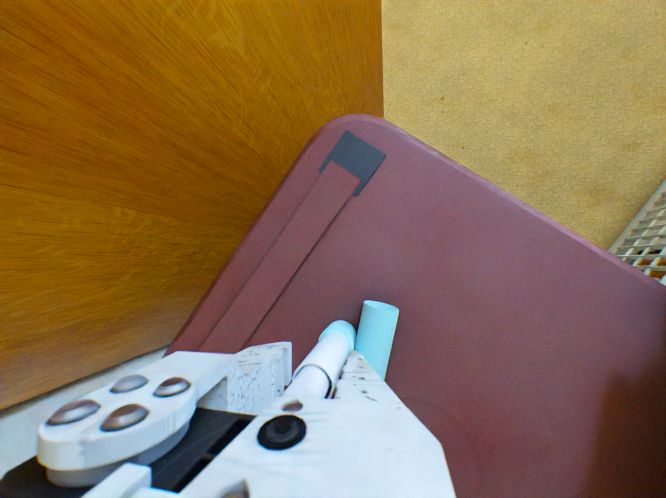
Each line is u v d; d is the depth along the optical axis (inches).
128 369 15.18
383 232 6.05
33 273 7.86
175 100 8.17
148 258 11.28
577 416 5.11
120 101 7.01
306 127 15.08
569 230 5.31
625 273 5.04
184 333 7.08
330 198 6.25
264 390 3.74
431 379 5.71
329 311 6.25
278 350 4.29
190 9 7.03
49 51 5.47
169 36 7.02
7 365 8.98
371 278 6.07
